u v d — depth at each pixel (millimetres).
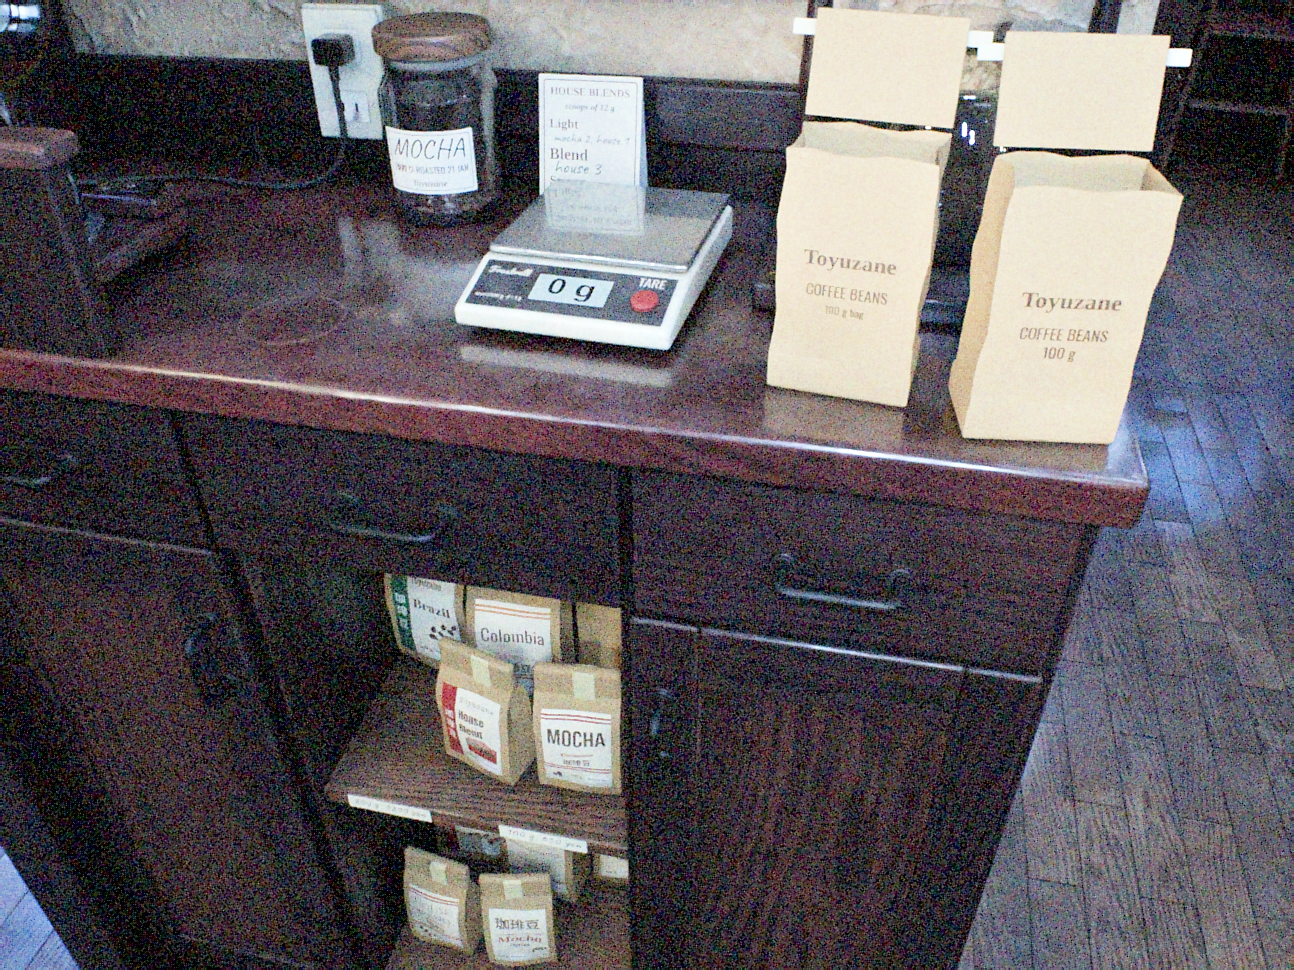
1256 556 1989
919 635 684
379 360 675
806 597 642
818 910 896
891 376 611
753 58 840
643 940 975
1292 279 3009
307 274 785
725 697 767
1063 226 517
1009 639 669
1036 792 1550
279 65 915
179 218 813
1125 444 589
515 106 887
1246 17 3533
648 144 891
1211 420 2386
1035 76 533
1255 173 3752
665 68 860
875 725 749
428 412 641
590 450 630
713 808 846
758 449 602
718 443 606
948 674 696
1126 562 1979
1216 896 1402
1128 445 588
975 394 576
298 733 944
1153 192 501
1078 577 651
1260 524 2069
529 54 879
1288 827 1489
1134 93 532
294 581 904
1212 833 1484
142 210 801
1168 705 1685
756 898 906
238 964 1213
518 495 693
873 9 798
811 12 752
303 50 921
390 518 732
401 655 1152
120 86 960
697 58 850
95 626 897
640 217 762
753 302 726
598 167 861
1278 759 1591
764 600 697
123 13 938
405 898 1209
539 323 681
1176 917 1378
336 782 1011
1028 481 574
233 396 670
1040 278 532
